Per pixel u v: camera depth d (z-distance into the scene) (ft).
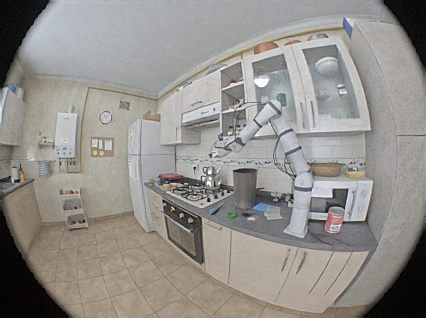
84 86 4.603
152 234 5.321
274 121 2.249
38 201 2.002
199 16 2.878
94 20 1.576
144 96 8.134
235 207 3.104
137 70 5.574
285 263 1.497
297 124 2.357
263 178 3.917
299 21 2.481
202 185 4.816
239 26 3.352
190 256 3.218
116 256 3.067
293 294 1.274
